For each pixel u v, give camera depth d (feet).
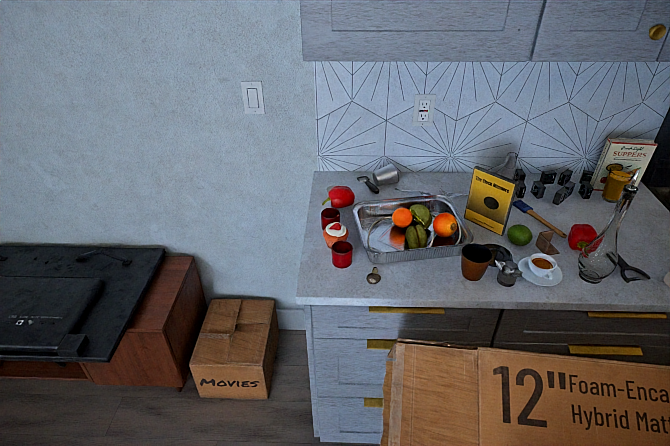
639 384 3.047
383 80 4.823
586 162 5.330
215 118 5.182
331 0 3.392
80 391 6.513
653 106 4.885
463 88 4.843
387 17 3.468
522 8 3.375
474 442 2.954
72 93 5.063
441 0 3.382
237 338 6.224
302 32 3.540
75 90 5.040
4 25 4.639
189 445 5.872
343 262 4.085
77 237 6.373
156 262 6.048
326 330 4.217
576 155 5.278
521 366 3.121
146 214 6.075
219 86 4.948
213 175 5.656
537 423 2.980
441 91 4.873
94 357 4.848
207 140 5.359
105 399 6.408
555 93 4.839
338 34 3.538
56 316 5.147
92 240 6.397
